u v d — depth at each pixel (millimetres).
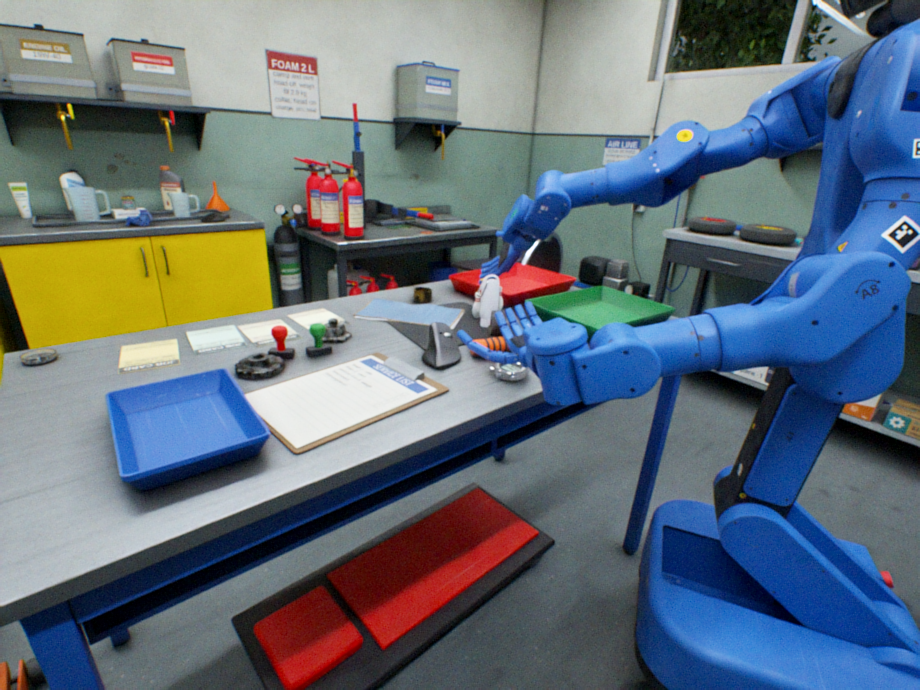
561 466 2129
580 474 2082
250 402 836
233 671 1250
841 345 570
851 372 813
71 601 533
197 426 764
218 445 720
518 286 1626
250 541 656
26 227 1963
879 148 562
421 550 1524
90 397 839
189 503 610
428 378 958
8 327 2241
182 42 2393
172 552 564
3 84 2052
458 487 1968
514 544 1564
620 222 3612
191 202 2646
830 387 833
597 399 643
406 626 1280
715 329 620
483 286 1205
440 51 3286
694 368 637
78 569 511
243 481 653
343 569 1442
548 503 1901
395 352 1078
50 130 2197
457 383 952
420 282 3833
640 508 1586
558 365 653
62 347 1025
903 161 550
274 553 733
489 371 1010
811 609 1000
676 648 991
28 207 2155
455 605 1363
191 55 2432
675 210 3271
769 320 596
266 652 1191
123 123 2352
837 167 774
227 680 1228
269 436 696
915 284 1961
